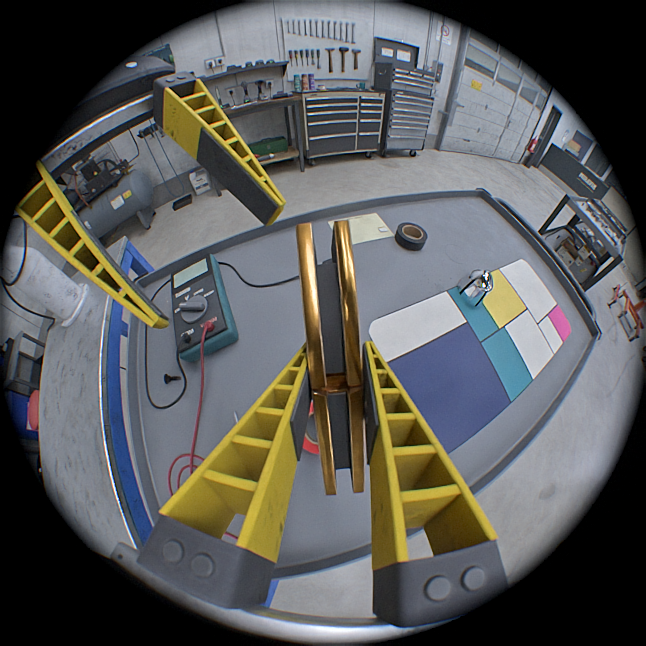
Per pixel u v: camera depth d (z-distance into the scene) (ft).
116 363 0.920
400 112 5.531
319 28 2.804
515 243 1.179
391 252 1.102
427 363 0.812
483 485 0.509
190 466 0.620
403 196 1.278
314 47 3.489
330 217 1.253
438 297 0.957
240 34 2.451
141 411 0.732
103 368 0.789
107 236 6.274
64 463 0.469
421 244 1.067
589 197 7.208
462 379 0.769
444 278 1.016
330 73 4.563
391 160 7.530
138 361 0.847
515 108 5.790
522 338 0.831
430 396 0.749
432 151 8.638
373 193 6.046
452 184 6.682
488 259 1.087
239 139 0.214
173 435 0.694
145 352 0.861
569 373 0.706
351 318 0.245
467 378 0.769
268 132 6.245
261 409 0.187
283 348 0.871
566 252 2.386
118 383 0.876
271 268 1.072
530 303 0.926
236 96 4.504
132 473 0.651
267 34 2.716
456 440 0.657
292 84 4.734
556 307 0.906
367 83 5.193
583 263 2.579
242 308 0.967
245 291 1.012
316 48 3.537
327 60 4.048
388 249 1.113
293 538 0.517
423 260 1.074
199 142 0.208
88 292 1.037
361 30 2.971
